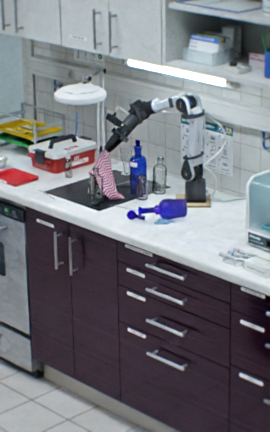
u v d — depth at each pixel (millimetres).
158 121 5219
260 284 4137
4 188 5133
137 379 4821
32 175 5257
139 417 4974
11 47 7053
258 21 4246
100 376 4999
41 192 5075
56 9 5012
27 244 5143
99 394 5138
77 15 4923
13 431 4968
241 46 4727
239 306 4283
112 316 4836
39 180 5226
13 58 7085
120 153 5456
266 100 4731
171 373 4655
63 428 4985
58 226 4948
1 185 5172
